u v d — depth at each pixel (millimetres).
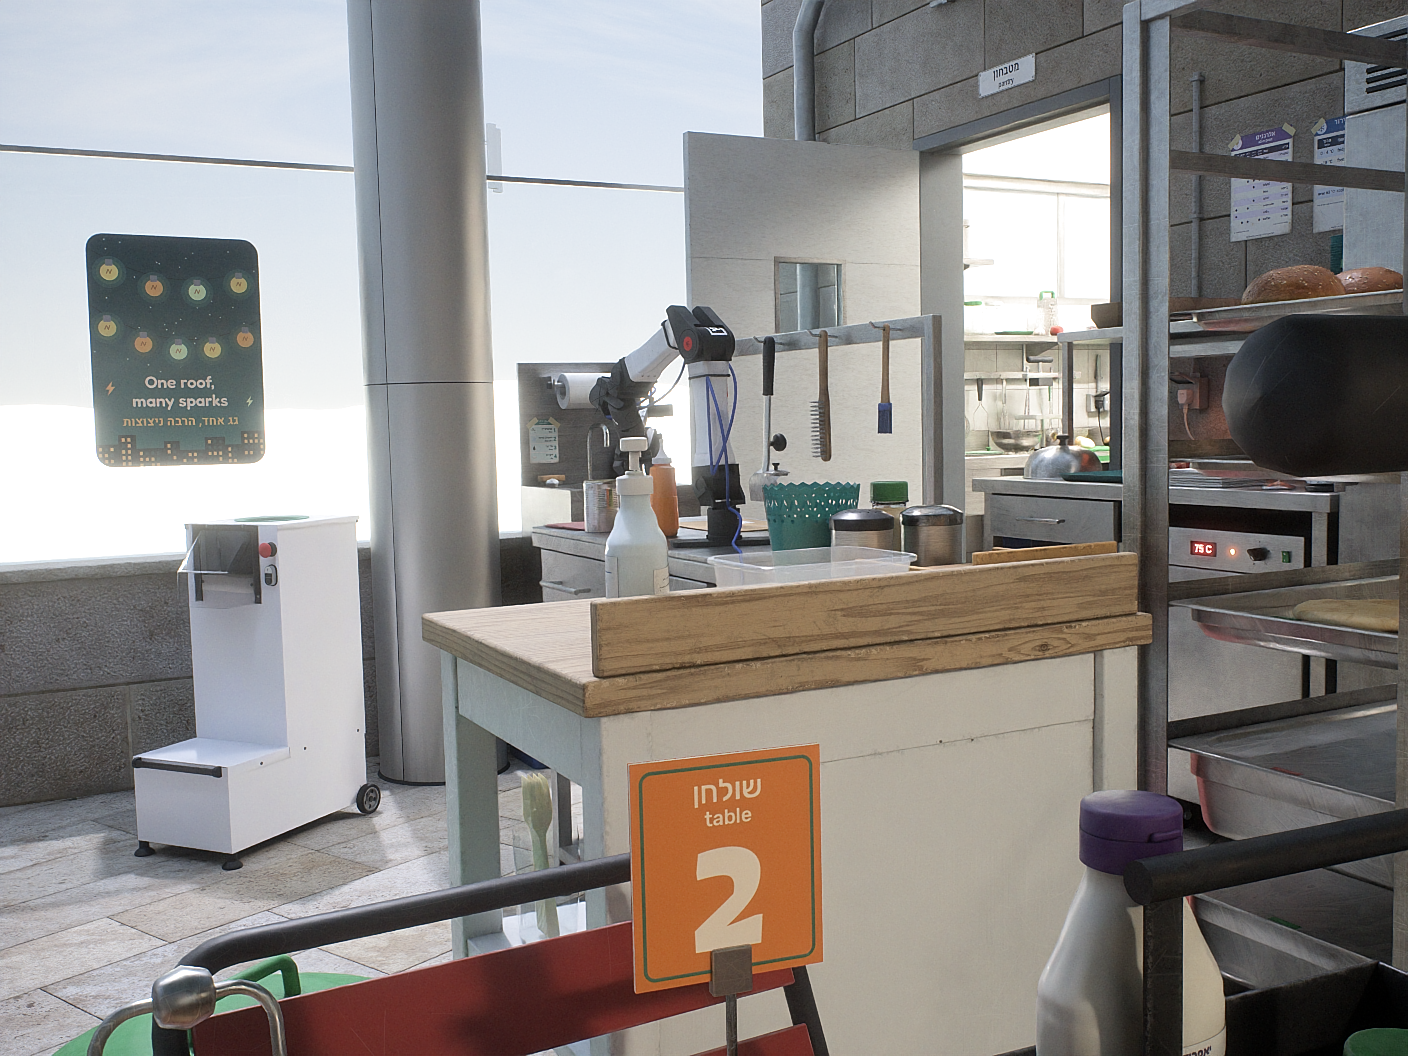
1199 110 4017
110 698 4129
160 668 4189
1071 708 1302
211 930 2990
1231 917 1474
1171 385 4196
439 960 2793
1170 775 3438
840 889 1193
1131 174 1489
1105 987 525
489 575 4203
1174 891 501
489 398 4197
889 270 5156
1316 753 1489
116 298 4194
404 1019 797
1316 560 3025
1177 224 4143
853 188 5059
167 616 4189
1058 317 6692
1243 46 3885
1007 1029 1292
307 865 3416
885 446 5197
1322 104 3669
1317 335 167
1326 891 1514
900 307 5190
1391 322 174
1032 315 6815
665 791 494
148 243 4226
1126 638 1306
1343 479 1328
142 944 2917
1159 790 1518
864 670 1167
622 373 2720
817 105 5853
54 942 2941
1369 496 2883
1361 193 2857
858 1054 1213
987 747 1260
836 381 5077
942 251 5309
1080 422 7005
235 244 4345
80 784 4105
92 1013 2578
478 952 1395
